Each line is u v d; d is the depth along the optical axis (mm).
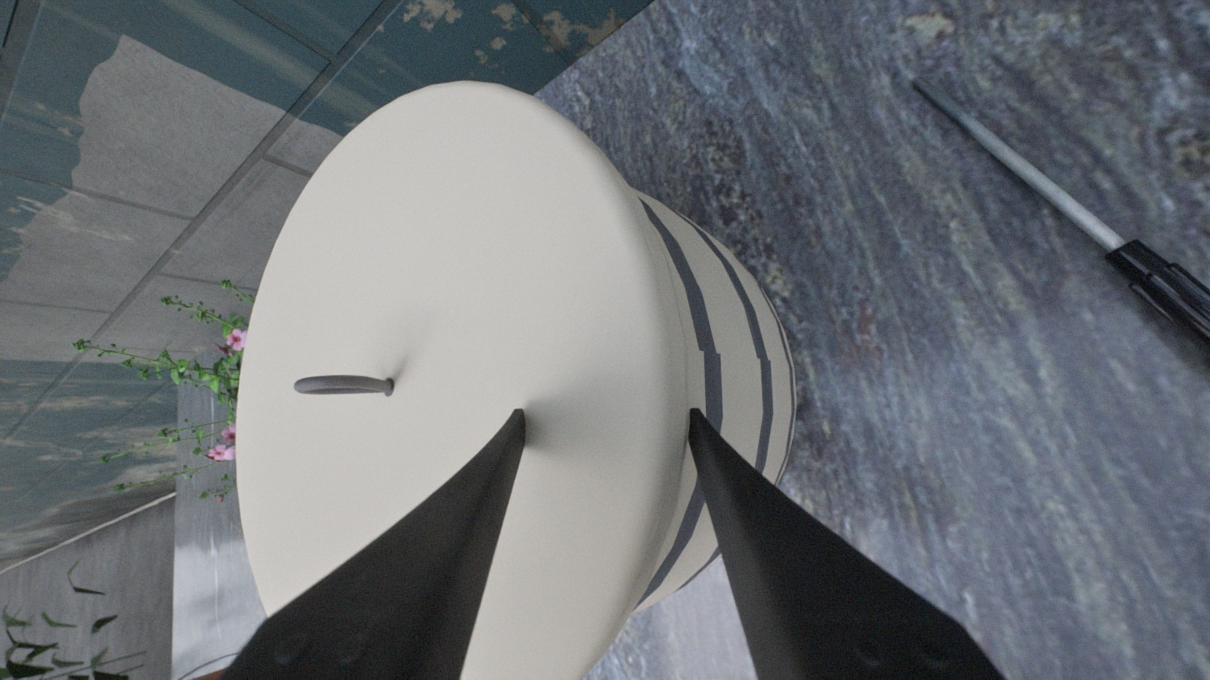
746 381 230
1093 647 239
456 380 189
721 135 383
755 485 110
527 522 154
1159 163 246
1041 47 278
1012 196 277
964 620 267
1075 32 270
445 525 97
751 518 98
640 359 137
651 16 435
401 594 79
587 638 136
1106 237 245
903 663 66
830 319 323
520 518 156
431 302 203
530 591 149
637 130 429
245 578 740
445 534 94
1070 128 267
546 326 160
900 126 313
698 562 238
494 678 153
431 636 75
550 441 153
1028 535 257
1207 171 236
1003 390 270
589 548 139
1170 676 225
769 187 357
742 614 97
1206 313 218
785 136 354
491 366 176
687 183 395
